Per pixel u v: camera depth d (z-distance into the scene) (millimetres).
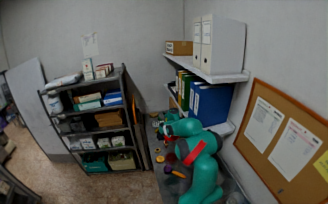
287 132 417
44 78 1159
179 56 1225
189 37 1365
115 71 1263
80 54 1231
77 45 1163
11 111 2103
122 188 1560
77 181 1500
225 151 1009
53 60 1115
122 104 1237
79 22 1032
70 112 1098
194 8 1077
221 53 600
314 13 170
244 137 752
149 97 1794
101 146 1452
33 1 587
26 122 1162
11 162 1212
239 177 804
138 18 1243
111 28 1211
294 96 379
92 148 1423
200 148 471
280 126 462
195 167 466
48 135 1398
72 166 1745
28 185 1022
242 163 782
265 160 554
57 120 1342
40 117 1227
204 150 476
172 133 698
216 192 514
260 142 604
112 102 1221
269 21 405
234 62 650
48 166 1571
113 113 1328
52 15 830
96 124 1408
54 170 1543
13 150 1523
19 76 855
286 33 340
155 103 1866
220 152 1091
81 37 1134
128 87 1638
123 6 1114
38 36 868
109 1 1027
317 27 184
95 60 1336
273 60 464
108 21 1155
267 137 551
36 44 903
